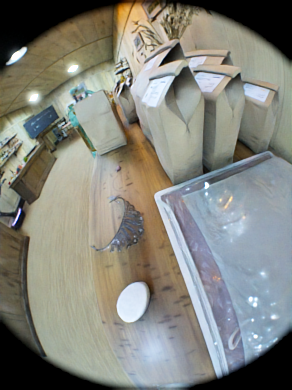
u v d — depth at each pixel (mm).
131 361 75
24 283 840
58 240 1255
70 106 1230
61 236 1281
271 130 223
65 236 1265
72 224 1348
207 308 139
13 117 1712
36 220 1654
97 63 2795
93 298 776
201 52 211
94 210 345
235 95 155
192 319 134
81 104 338
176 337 114
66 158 2783
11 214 1502
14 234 1116
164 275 203
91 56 1876
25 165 1745
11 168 1957
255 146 300
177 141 217
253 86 176
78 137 3708
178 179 306
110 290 202
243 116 277
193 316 138
